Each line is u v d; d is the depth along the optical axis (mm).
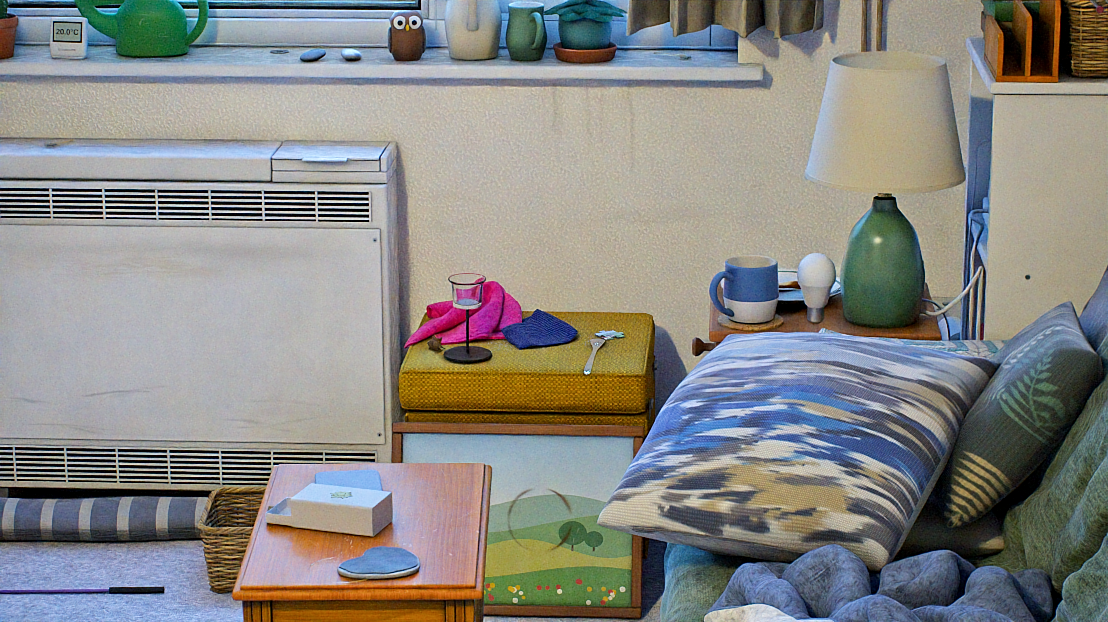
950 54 4720
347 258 4713
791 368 3343
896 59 3962
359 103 4816
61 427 4835
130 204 4716
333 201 4690
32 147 4771
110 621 4397
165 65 4761
